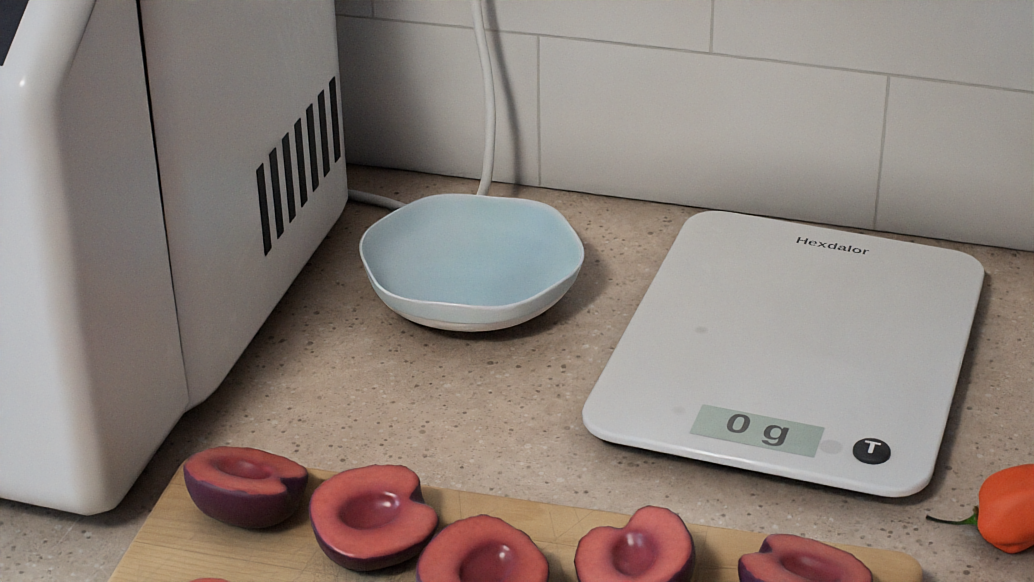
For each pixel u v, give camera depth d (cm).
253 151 90.0
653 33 101.3
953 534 81.5
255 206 91.3
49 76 70.5
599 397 88.0
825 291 95.5
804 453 83.9
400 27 105.6
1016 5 94.3
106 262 76.9
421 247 100.8
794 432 85.2
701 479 85.4
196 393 88.3
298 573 76.9
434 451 87.5
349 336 96.0
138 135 78.2
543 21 102.9
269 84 90.8
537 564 73.9
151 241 81.0
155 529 79.4
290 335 96.1
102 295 77.0
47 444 78.4
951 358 90.1
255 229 91.7
